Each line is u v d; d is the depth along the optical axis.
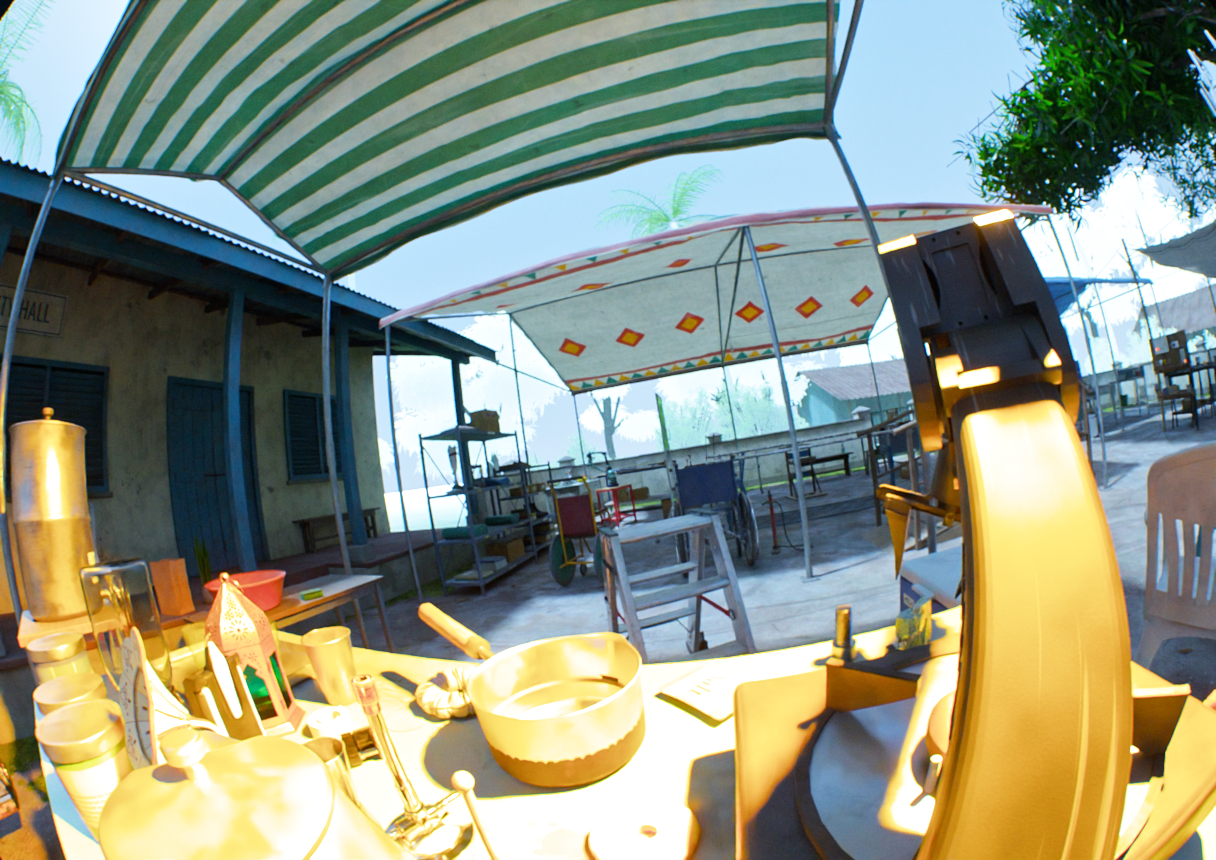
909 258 0.173
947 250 0.169
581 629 2.503
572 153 1.680
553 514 5.594
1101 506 0.064
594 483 7.071
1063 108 1.597
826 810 0.136
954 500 0.317
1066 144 1.927
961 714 0.063
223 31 0.471
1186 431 1.818
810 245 4.144
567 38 1.107
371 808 0.230
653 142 1.698
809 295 6.073
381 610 1.802
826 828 0.123
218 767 0.086
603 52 1.166
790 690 0.264
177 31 0.336
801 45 1.164
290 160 1.357
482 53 1.122
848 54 1.009
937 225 3.029
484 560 4.025
